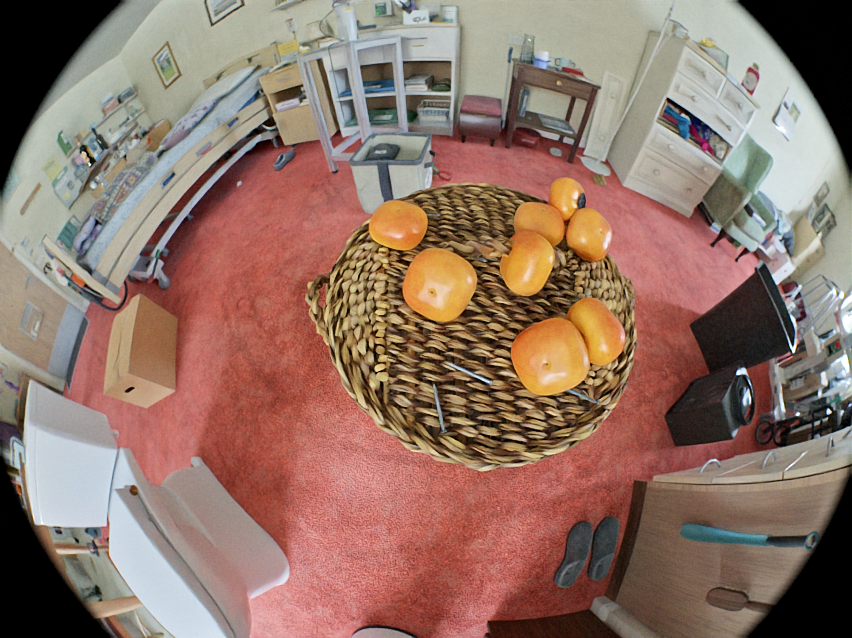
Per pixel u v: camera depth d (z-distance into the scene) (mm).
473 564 520
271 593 421
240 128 1087
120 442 582
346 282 310
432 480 648
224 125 947
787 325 306
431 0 689
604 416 234
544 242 237
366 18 827
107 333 895
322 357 817
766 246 906
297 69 928
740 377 394
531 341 215
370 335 282
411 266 246
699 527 226
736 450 509
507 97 1338
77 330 914
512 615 409
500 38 903
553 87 915
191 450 643
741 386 398
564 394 248
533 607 415
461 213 363
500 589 468
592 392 246
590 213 275
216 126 920
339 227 1084
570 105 1194
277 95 1169
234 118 992
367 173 889
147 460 581
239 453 662
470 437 235
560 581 425
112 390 468
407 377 256
